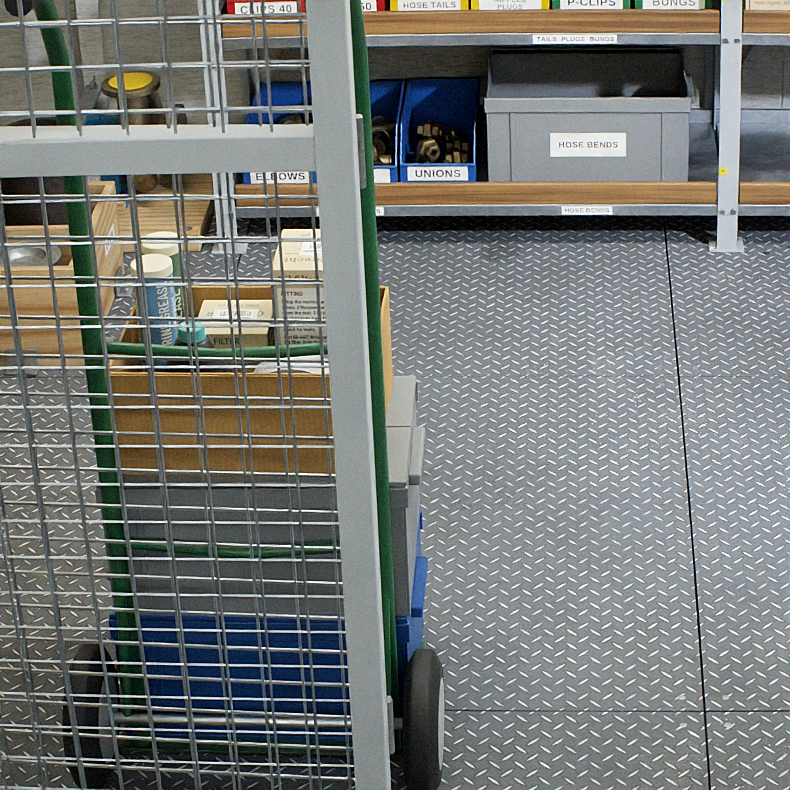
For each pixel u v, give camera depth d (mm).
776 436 3635
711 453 3600
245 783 2932
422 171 4302
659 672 3090
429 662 2812
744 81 4549
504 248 4319
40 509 2466
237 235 4443
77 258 2624
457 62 4598
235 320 2412
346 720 2670
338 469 2378
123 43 4651
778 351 3891
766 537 3372
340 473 2380
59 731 3052
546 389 3819
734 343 3926
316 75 2147
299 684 2657
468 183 4248
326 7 2110
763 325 3980
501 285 4178
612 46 4542
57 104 2526
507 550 3387
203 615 2904
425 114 4558
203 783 2936
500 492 3535
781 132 4512
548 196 4240
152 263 2815
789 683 3045
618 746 2951
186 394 2748
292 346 2649
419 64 4609
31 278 2422
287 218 4500
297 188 4287
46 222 2379
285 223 4479
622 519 3443
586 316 4049
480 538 3421
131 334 2890
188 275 2294
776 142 4466
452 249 4328
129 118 4342
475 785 2899
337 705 2958
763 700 3015
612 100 4190
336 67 2141
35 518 3548
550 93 4493
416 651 2848
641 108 4192
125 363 2856
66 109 2527
